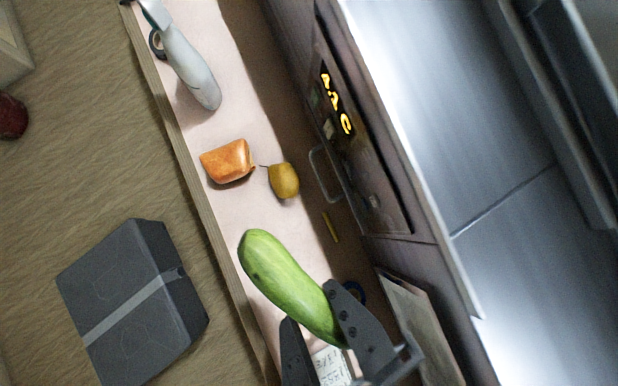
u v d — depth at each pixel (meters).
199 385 1.261
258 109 0.600
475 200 0.252
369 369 0.209
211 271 1.291
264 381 1.263
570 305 0.247
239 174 0.545
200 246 1.298
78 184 1.314
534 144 0.256
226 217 0.586
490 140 0.256
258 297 0.577
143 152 1.324
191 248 1.297
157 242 1.148
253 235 0.245
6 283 1.286
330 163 0.537
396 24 0.262
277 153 0.595
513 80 0.259
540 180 0.254
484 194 0.253
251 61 0.607
